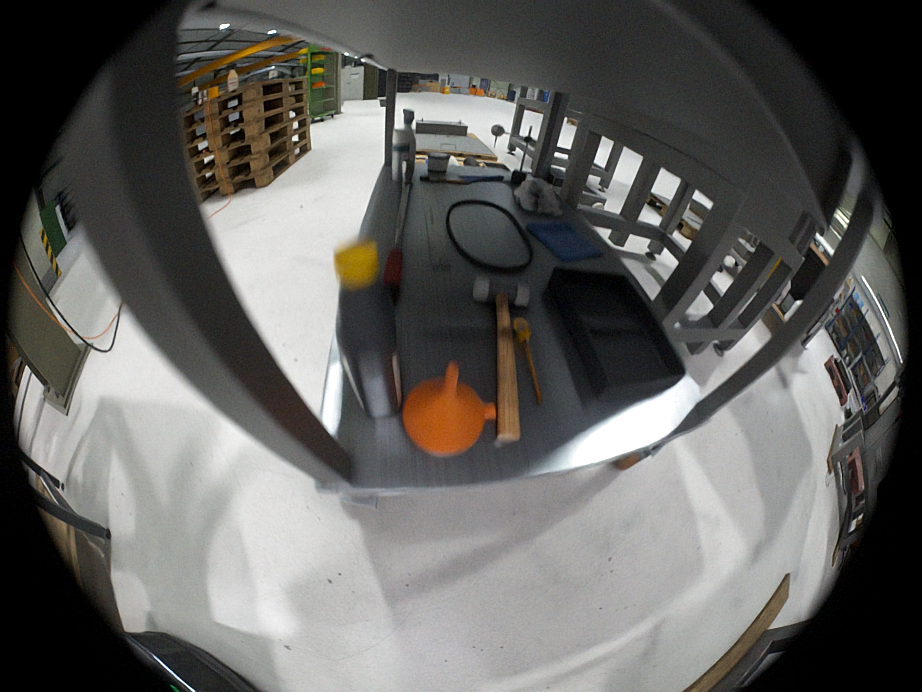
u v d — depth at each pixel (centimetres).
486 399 40.8
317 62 304.0
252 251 105.4
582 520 54.8
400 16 10.3
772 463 61.5
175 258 5.9
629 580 43.2
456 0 7.3
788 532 35.7
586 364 46.1
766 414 79.3
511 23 10.5
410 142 88.7
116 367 54.0
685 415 42.1
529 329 50.9
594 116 79.8
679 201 113.4
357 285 22.1
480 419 37.1
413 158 94.9
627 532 52.1
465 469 33.9
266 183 157.3
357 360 25.5
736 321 84.6
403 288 53.8
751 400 84.2
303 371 72.0
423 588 42.7
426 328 48.1
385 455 33.7
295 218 126.2
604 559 47.8
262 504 47.5
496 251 66.4
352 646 30.4
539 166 111.1
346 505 52.3
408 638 34.2
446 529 52.1
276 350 74.9
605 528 53.2
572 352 48.7
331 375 39.9
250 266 98.4
